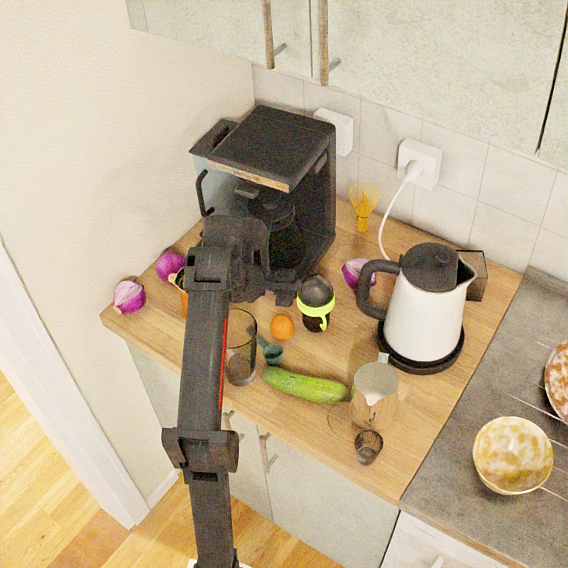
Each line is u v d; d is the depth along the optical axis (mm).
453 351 1178
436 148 1268
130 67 1131
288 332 1225
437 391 1145
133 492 1753
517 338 1211
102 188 1203
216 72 1353
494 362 1177
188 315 819
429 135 1261
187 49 1242
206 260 838
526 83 692
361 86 857
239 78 1434
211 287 824
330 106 1382
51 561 1788
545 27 630
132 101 1174
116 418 1560
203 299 824
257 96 1506
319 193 1294
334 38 831
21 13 880
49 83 988
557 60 654
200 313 817
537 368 1156
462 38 709
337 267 1385
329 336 1257
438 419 1103
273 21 877
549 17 619
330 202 1310
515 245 1294
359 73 844
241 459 1495
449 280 1047
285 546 1802
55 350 1238
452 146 1241
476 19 680
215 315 814
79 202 1164
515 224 1259
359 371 1082
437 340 1119
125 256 1346
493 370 1164
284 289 988
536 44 651
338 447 1083
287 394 1169
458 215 1348
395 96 832
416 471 1039
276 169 1113
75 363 1337
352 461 1062
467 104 766
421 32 740
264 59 937
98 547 1819
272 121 1217
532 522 940
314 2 810
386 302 1306
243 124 1218
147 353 1292
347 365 1205
